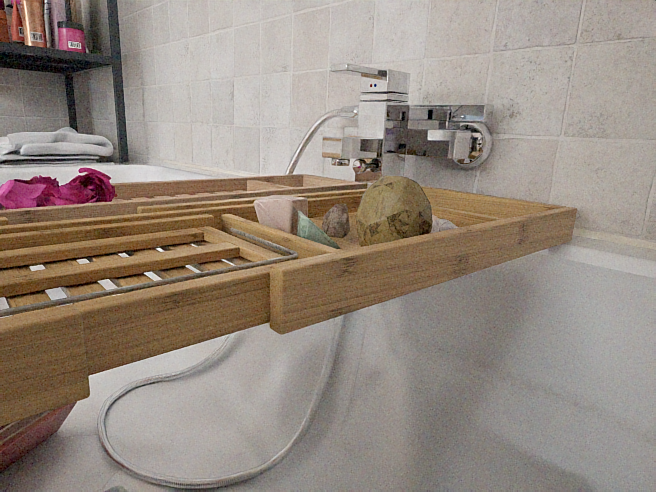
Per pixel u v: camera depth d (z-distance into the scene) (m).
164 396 0.900
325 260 0.256
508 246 0.401
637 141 0.485
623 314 0.436
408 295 0.615
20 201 0.427
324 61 0.801
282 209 0.402
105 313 0.192
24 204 0.429
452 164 0.648
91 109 1.720
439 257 0.331
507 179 0.593
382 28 0.701
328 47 0.790
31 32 1.182
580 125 0.522
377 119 0.572
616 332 0.441
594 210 0.524
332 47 0.782
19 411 0.166
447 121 0.582
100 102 1.645
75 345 0.174
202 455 0.744
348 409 0.683
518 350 0.509
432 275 0.330
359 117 0.593
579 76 0.515
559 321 0.478
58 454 0.733
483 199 0.561
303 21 0.825
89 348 0.190
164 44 1.227
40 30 1.193
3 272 0.291
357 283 0.276
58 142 1.284
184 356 1.002
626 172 0.495
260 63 0.936
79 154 1.372
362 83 0.581
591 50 0.502
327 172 0.837
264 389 0.818
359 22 0.732
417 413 0.600
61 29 1.200
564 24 0.518
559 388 0.478
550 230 0.455
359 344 0.676
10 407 0.164
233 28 0.986
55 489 0.664
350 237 0.416
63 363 0.173
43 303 0.211
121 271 0.286
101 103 1.639
